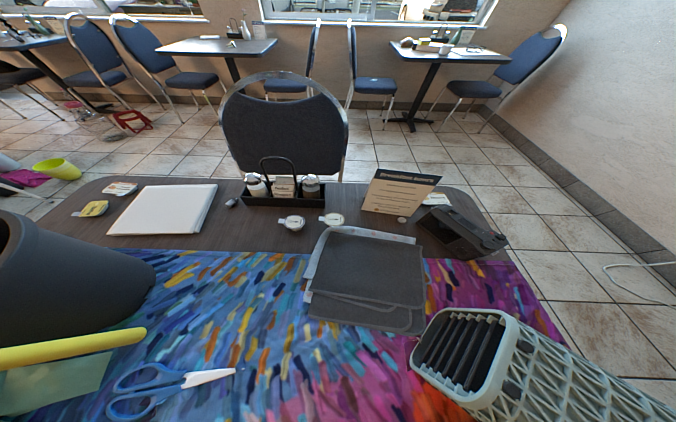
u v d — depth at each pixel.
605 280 0.997
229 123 0.595
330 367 0.230
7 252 0.147
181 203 0.385
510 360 0.144
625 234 1.144
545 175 1.565
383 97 2.242
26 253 0.153
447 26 1.576
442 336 0.223
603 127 1.269
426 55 1.356
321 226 0.368
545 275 1.010
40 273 0.164
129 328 0.253
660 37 1.068
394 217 0.385
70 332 0.205
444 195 0.410
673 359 0.784
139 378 0.221
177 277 0.298
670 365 0.773
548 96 1.603
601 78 1.293
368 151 1.760
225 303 0.275
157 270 0.305
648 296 0.947
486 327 0.188
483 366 0.158
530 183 1.497
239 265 0.313
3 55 1.982
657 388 0.725
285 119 0.581
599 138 1.285
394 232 0.361
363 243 0.332
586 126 1.354
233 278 0.299
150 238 0.345
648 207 1.073
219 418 0.201
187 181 0.446
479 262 0.322
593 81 1.332
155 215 0.364
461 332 0.210
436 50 1.415
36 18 1.686
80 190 0.422
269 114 0.569
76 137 1.845
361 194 0.427
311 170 0.748
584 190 1.338
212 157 1.662
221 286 0.291
